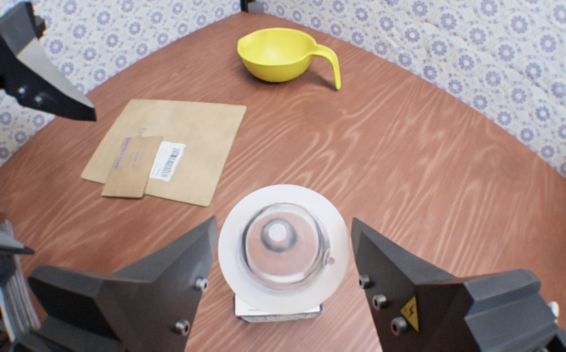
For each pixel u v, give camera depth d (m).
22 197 0.372
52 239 0.328
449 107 0.511
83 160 0.428
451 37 0.455
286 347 0.264
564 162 0.383
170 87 0.547
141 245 0.336
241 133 0.459
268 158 0.427
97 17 0.471
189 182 0.395
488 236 0.335
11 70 0.082
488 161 0.423
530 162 0.422
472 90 0.493
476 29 0.402
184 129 0.462
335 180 0.402
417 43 0.525
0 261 0.242
